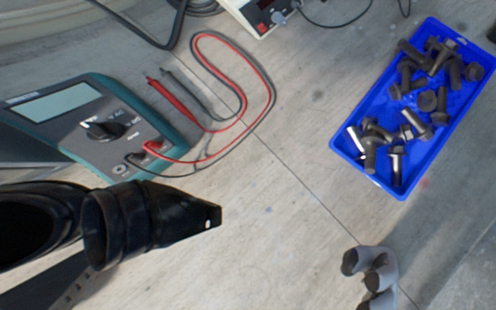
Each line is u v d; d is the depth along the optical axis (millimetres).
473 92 509
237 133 509
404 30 569
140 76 527
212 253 463
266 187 488
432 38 511
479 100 539
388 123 512
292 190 488
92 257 260
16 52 529
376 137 456
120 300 451
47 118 470
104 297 453
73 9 525
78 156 459
